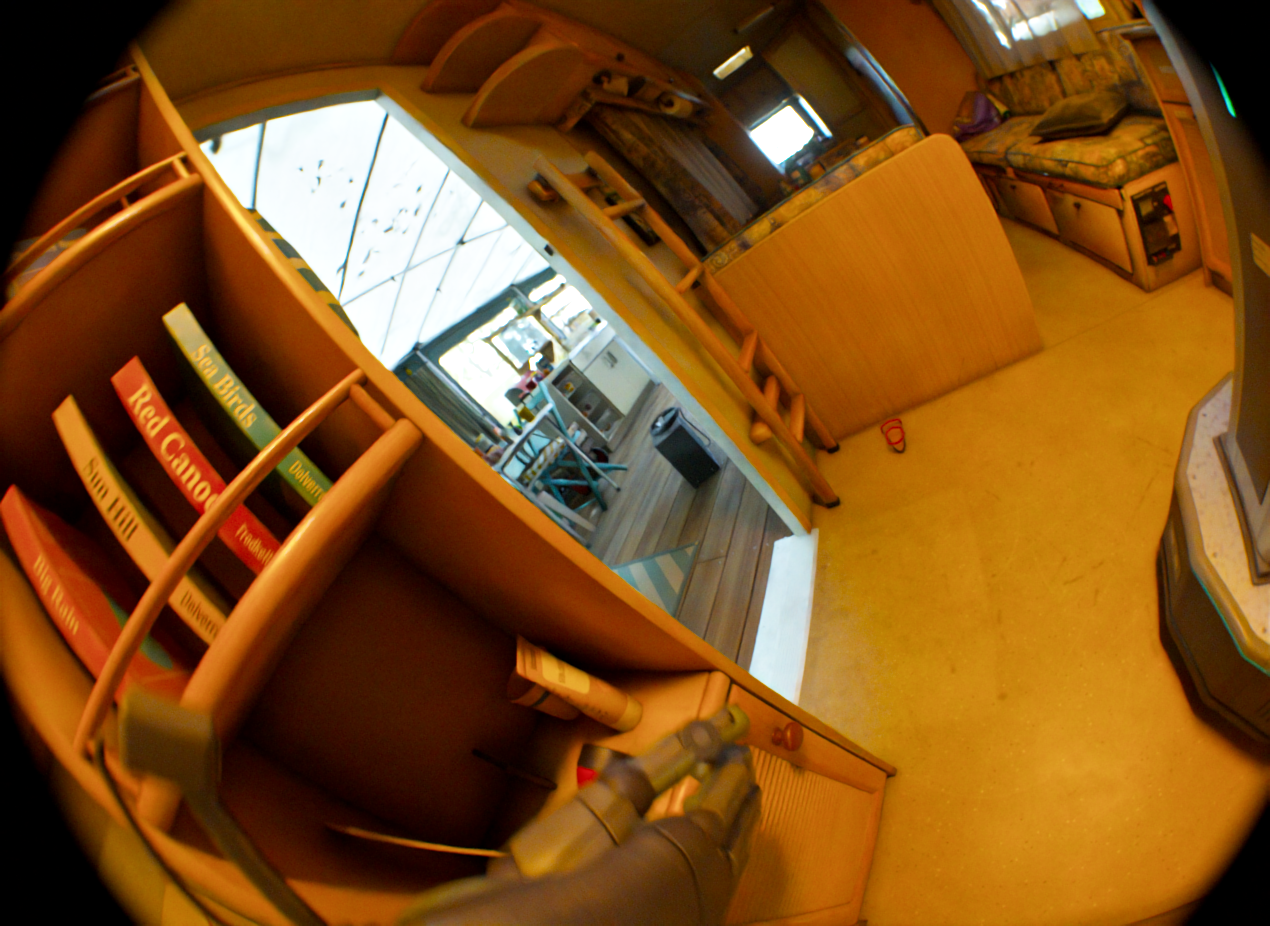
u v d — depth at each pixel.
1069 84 0.526
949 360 1.054
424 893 0.172
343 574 0.358
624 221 1.079
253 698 0.202
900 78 1.433
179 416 0.242
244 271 0.171
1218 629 0.145
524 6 0.633
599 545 2.288
